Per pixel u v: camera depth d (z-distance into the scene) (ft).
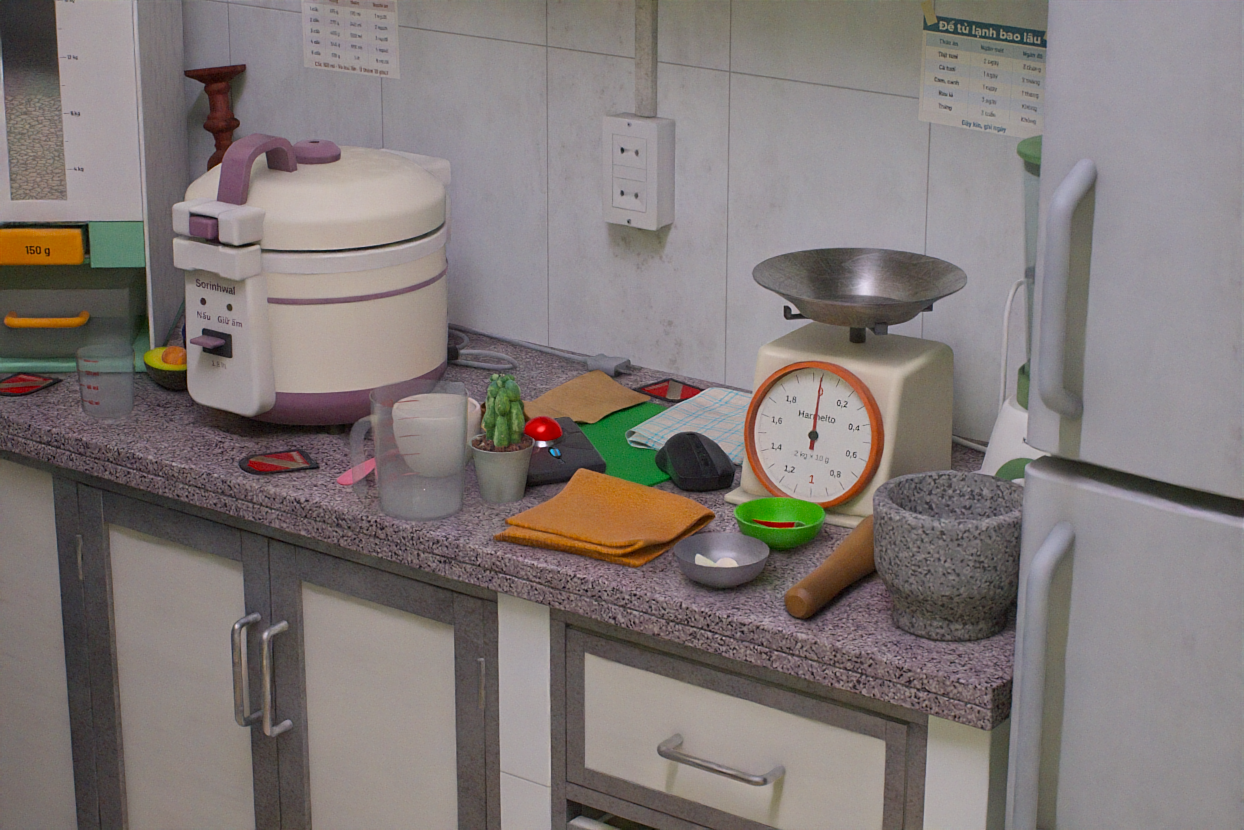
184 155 10.932
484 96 10.320
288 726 9.216
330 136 10.847
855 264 8.963
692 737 8.179
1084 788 6.886
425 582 8.687
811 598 7.810
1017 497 7.772
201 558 9.326
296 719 9.214
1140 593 6.628
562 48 10.038
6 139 9.790
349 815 9.223
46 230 9.844
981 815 7.606
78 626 9.777
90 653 9.782
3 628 10.089
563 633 8.374
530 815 8.657
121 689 9.773
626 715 8.314
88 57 9.702
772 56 9.498
